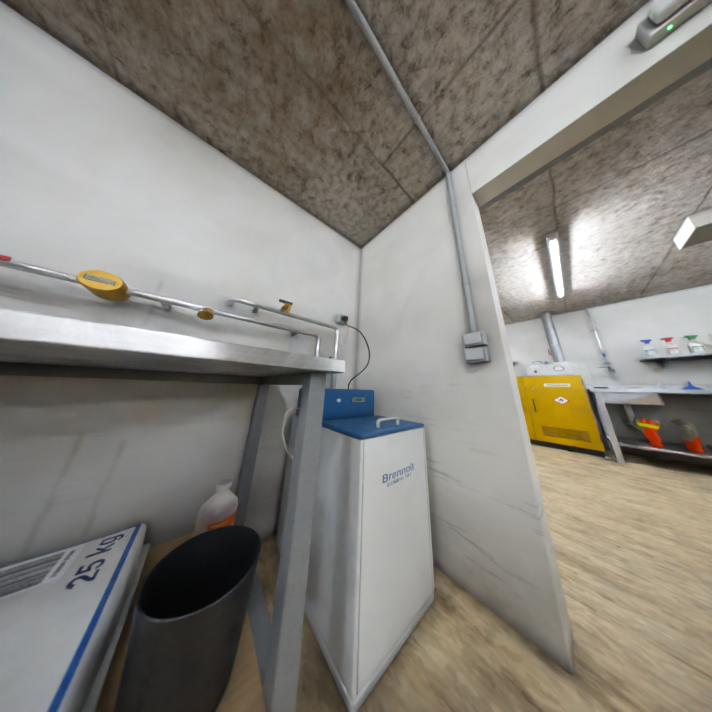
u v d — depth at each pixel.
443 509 0.631
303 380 0.412
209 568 0.365
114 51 0.631
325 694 0.350
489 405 0.597
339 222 1.255
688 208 1.089
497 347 0.616
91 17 0.574
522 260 1.557
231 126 0.806
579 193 1.027
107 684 0.273
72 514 0.464
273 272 0.949
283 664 0.266
